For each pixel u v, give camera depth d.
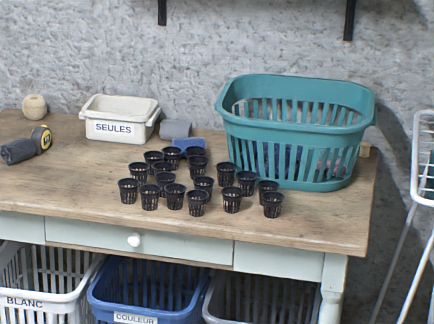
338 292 2.397
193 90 2.852
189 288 2.939
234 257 2.448
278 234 2.325
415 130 2.530
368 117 2.444
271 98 2.729
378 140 2.776
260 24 2.711
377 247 2.938
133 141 2.777
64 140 2.805
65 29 2.862
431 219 2.850
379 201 2.867
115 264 2.865
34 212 2.462
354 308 3.054
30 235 2.573
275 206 2.374
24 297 2.656
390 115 2.735
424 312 2.998
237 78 2.688
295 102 2.718
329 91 2.686
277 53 2.735
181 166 2.656
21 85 2.984
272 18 2.696
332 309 2.431
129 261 3.184
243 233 2.339
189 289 2.940
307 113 2.796
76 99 2.960
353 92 2.657
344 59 2.693
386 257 2.949
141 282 2.978
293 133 2.429
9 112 2.990
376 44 2.656
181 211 2.425
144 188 2.441
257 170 2.593
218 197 2.494
